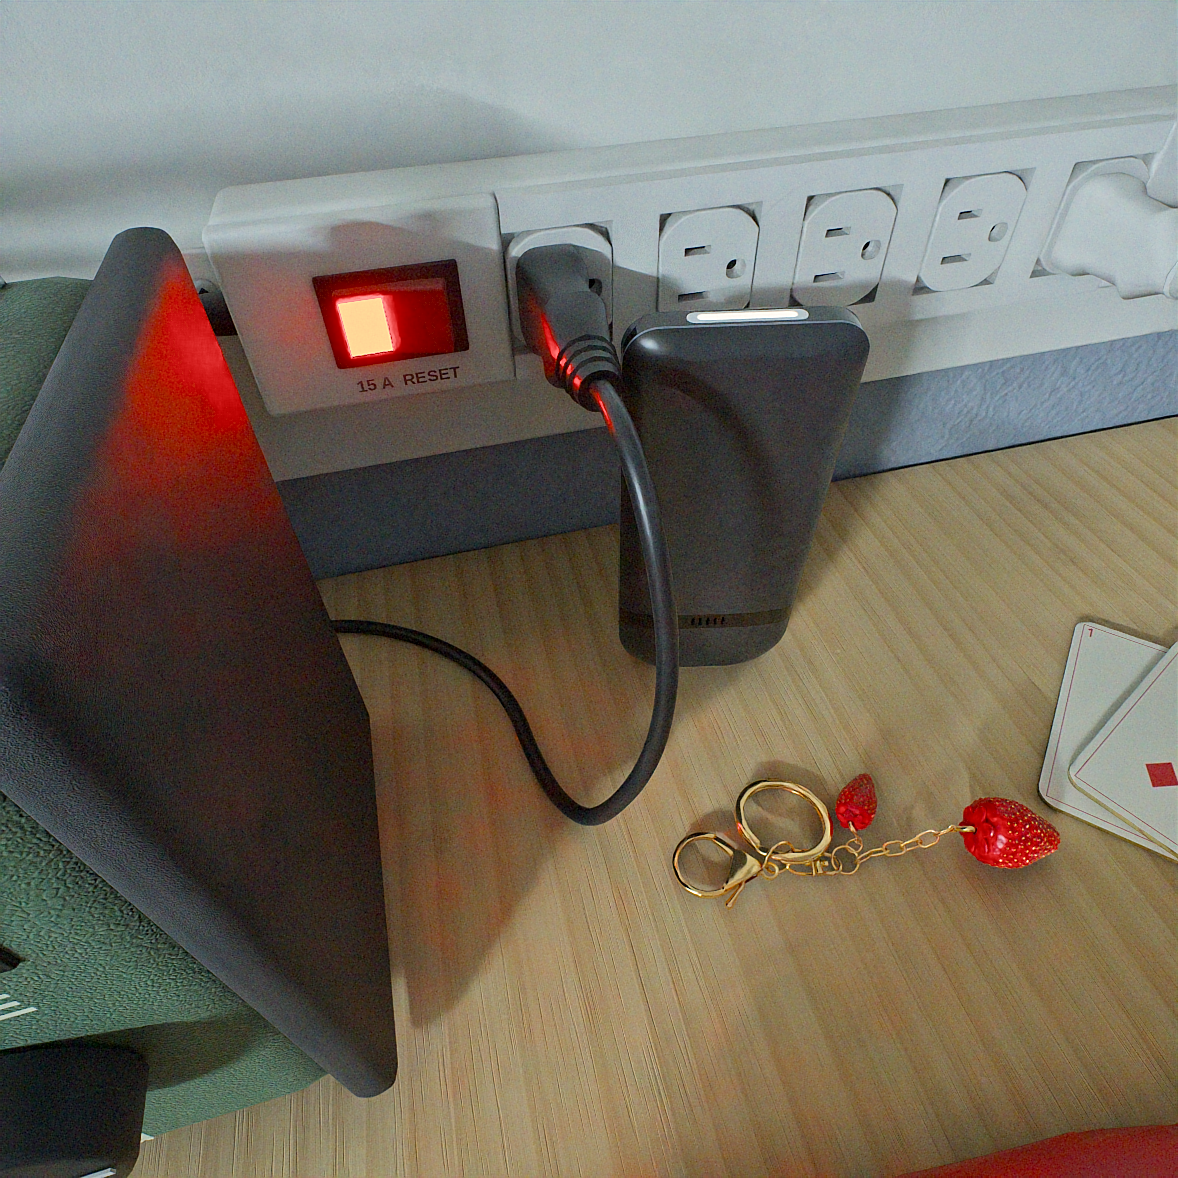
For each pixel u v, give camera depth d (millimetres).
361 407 249
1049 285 241
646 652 261
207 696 106
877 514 331
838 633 283
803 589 300
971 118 216
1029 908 209
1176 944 201
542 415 268
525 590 304
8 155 180
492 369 212
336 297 183
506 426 268
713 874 219
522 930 209
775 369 174
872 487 345
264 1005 123
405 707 264
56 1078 115
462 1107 180
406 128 197
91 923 99
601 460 312
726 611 243
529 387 259
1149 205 205
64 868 91
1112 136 211
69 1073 117
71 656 72
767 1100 179
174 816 88
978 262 227
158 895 92
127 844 84
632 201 190
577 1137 175
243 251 176
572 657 278
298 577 185
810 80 214
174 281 134
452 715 261
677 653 164
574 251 189
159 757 87
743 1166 171
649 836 228
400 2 179
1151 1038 186
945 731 251
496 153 207
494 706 264
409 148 200
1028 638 278
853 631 283
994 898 211
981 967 199
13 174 183
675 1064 185
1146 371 357
